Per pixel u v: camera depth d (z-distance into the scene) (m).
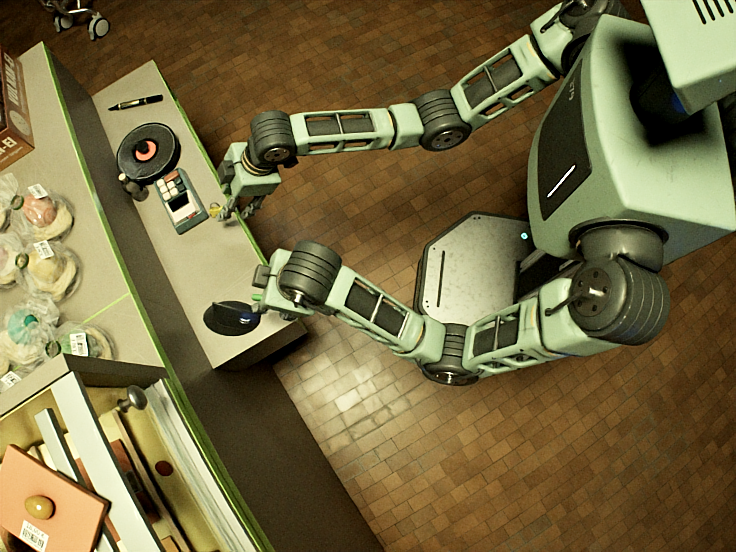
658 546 1.386
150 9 2.082
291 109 1.873
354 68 1.912
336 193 1.771
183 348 0.814
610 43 0.485
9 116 0.722
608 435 1.506
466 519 1.467
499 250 1.420
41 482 0.380
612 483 1.462
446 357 0.730
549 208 0.622
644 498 1.438
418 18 1.972
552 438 1.518
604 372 1.562
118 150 1.017
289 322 0.937
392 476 1.517
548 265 1.123
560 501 1.461
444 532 1.460
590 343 0.510
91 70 2.004
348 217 1.745
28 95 0.827
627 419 1.515
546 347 0.548
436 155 1.793
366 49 1.936
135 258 0.824
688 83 0.288
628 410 1.522
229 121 1.875
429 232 1.718
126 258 0.775
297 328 1.016
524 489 1.480
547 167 0.623
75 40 2.070
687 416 1.499
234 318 0.896
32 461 0.385
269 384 1.380
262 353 1.053
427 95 0.786
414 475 1.514
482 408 1.558
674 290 1.618
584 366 1.572
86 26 2.090
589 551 1.406
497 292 1.389
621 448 1.491
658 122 0.445
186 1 2.078
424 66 1.901
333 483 1.374
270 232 1.745
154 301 0.801
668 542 1.386
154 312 0.770
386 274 1.687
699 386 1.522
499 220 1.443
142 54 2.004
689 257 1.647
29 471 0.382
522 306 0.617
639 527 1.412
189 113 1.897
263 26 2.000
